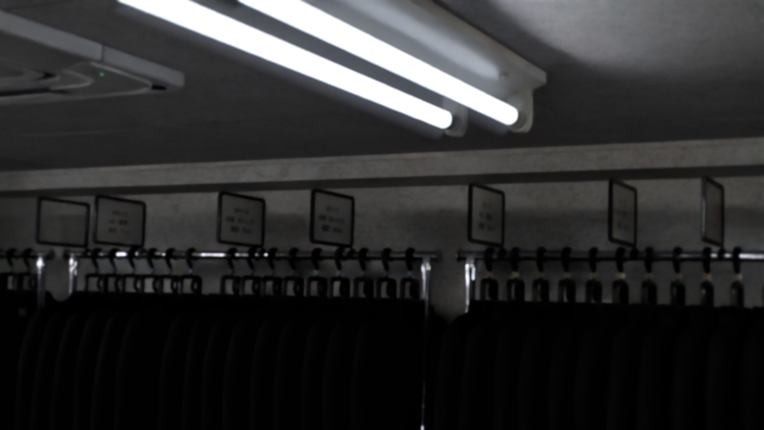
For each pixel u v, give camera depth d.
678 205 2.946
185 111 2.522
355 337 2.792
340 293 3.080
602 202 3.044
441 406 2.535
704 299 2.532
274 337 2.867
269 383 2.848
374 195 3.382
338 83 1.659
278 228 3.535
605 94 2.187
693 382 2.314
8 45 1.776
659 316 2.528
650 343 2.373
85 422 3.080
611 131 2.614
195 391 2.926
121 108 2.509
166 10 1.291
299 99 2.337
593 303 2.679
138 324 3.065
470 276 2.849
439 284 3.252
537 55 1.879
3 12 1.686
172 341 2.974
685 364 2.318
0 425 3.502
